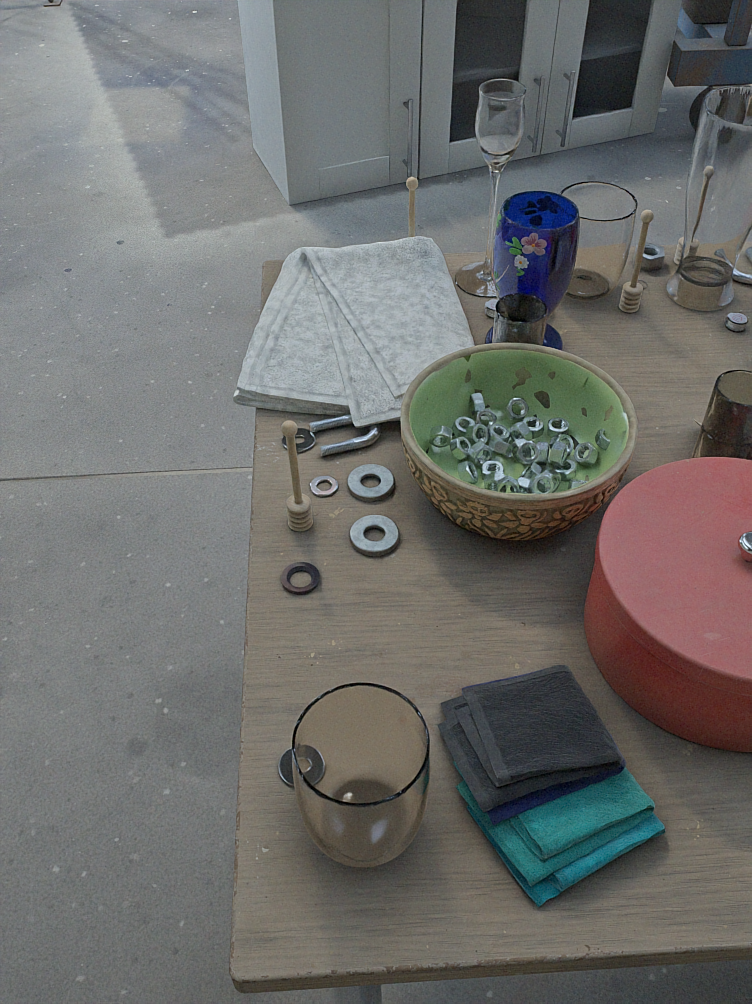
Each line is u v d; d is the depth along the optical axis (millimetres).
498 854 594
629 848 582
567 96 2616
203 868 1339
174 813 1395
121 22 3478
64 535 1768
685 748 644
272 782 628
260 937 561
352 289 958
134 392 2048
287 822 609
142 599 1665
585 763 595
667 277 1028
